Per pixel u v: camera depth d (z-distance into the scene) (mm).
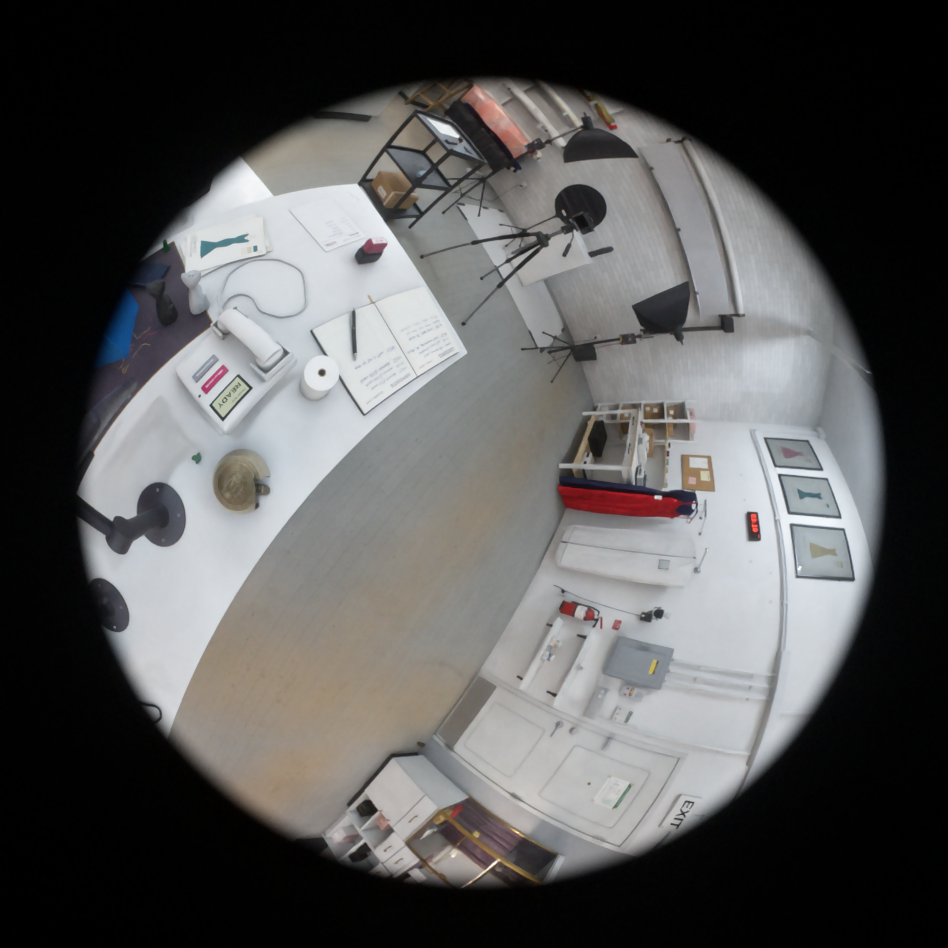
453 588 1743
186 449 219
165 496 185
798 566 877
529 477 2388
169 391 173
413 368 575
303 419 401
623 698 1253
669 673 1193
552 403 2686
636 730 970
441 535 1640
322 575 1051
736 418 2294
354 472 1183
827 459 964
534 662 1714
